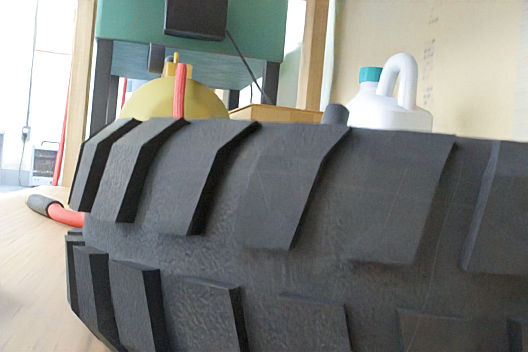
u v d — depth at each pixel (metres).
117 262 0.193
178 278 0.175
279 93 2.133
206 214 0.179
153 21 1.616
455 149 0.168
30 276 0.341
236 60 1.729
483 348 0.162
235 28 1.658
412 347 0.156
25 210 0.731
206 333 0.171
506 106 0.801
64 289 0.316
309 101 1.487
